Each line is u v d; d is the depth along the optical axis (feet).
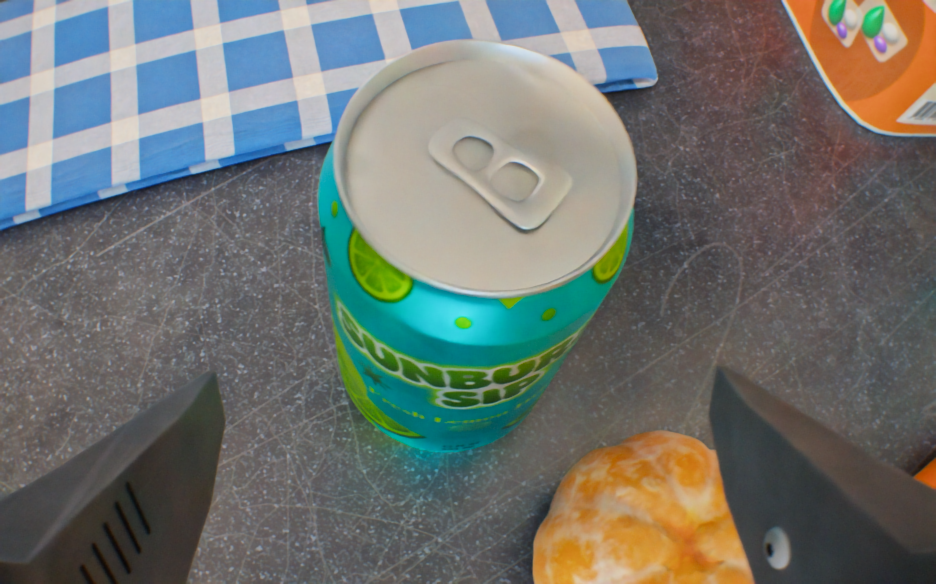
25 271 0.817
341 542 0.744
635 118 0.994
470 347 0.500
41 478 0.286
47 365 0.777
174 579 0.342
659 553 0.591
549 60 0.535
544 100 0.536
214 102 0.896
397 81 0.531
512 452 0.800
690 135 0.994
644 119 0.995
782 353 0.880
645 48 1.002
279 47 0.942
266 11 0.963
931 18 0.810
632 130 0.985
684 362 0.862
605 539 0.600
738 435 0.369
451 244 0.483
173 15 0.944
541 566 0.645
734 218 0.949
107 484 0.287
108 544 0.285
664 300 0.890
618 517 0.609
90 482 0.287
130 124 0.872
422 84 0.529
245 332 0.821
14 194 0.817
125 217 0.859
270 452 0.772
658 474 0.625
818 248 0.947
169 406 0.361
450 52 0.536
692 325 0.881
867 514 0.259
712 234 0.935
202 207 0.875
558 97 0.539
